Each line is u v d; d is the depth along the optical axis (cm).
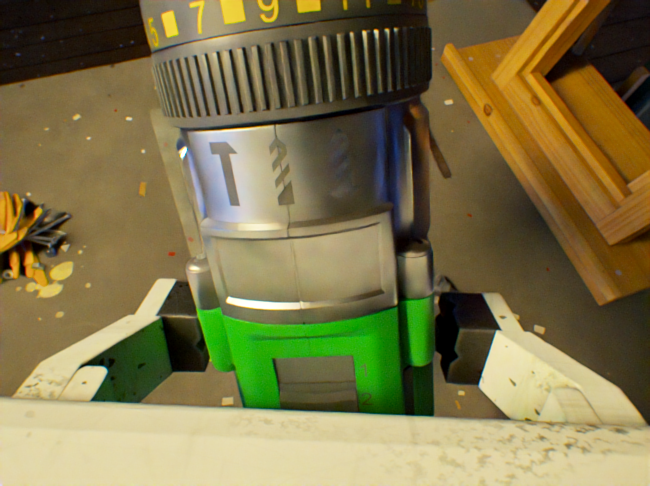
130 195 59.8
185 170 8.4
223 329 9.0
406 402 9.8
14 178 60.4
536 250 58.2
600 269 53.5
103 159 62.4
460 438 6.0
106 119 65.7
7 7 204.6
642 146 64.7
